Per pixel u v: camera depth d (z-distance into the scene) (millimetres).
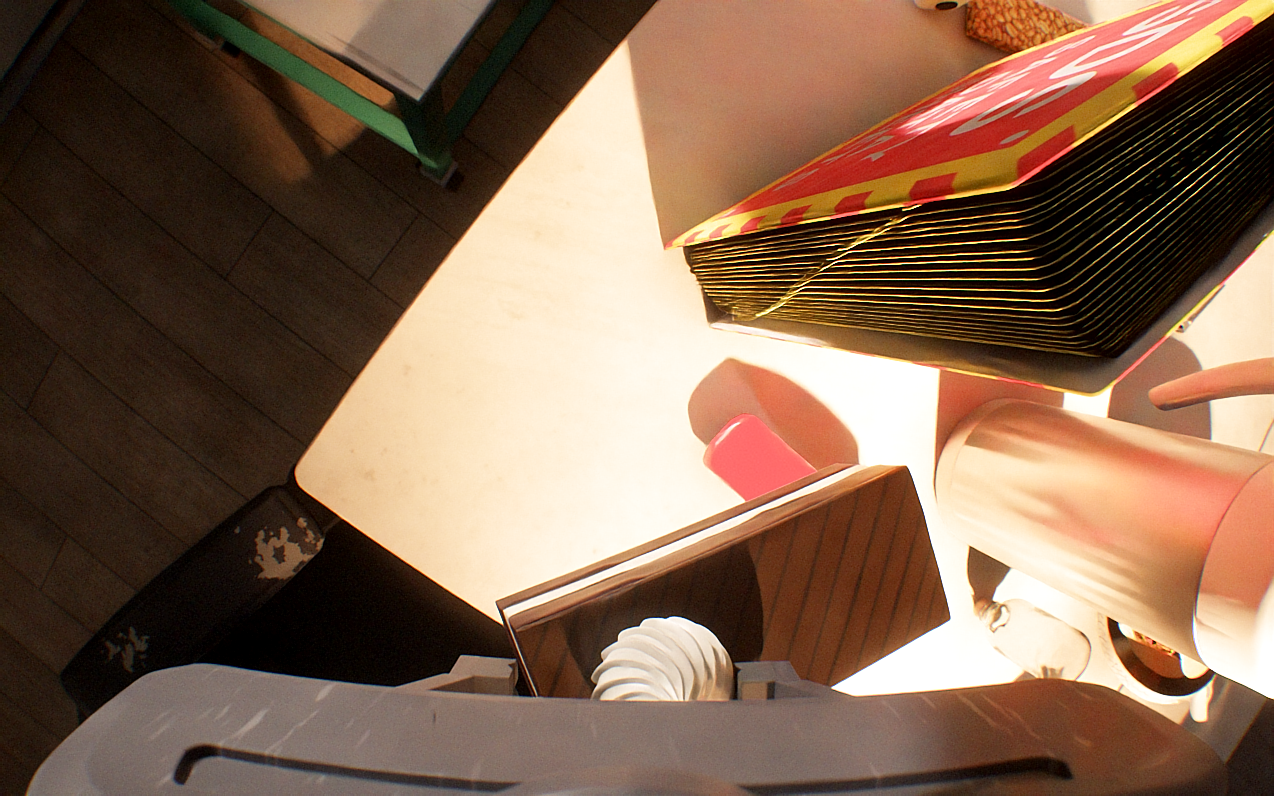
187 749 108
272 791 104
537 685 189
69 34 971
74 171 1000
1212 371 353
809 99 462
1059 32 480
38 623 1043
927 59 476
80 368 1033
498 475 446
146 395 1061
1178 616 292
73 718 1067
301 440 1119
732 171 457
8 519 1020
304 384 1113
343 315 1116
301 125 1074
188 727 116
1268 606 243
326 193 1093
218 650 584
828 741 129
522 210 435
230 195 1062
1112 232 167
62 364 1025
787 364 475
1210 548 278
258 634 654
